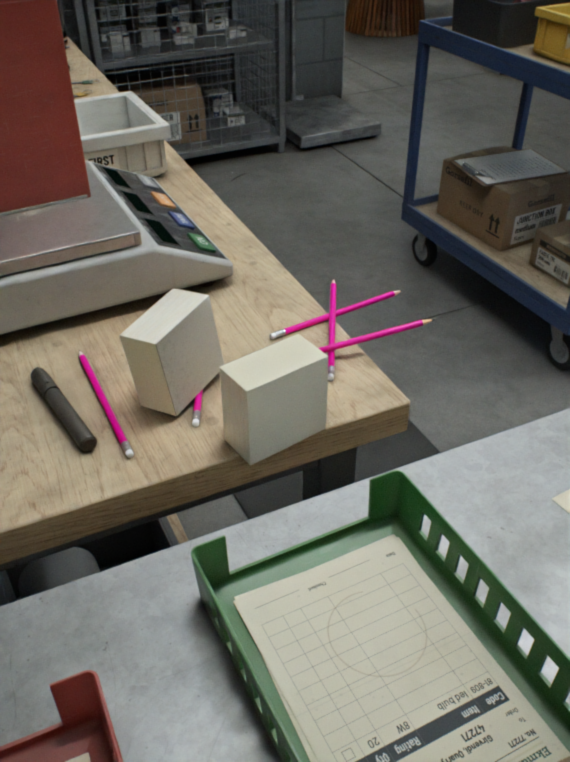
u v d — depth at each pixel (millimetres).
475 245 2496
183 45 3377
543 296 2195
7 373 797
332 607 581
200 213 1098
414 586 596
